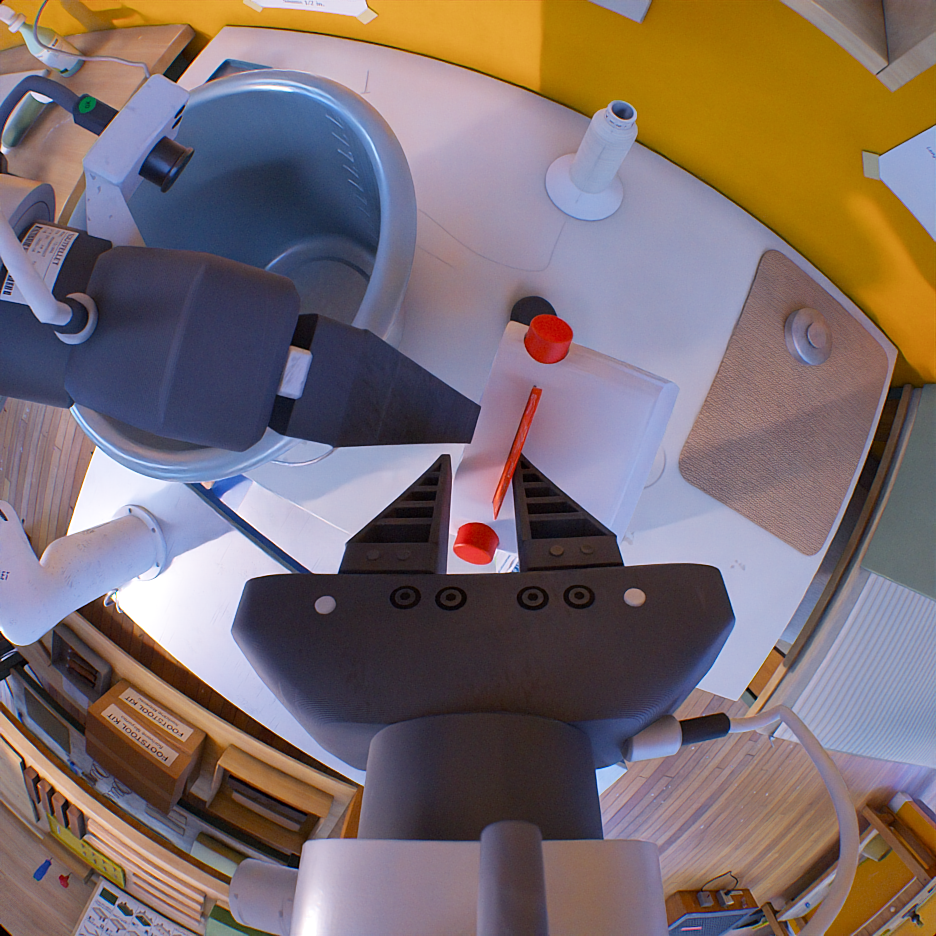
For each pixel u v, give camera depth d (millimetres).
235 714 1482
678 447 512
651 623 106
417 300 495
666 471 515
